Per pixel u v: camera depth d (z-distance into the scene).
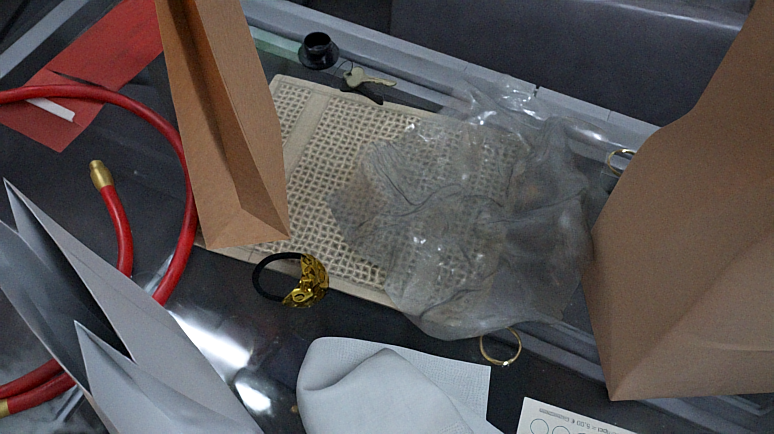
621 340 0.412
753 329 0.331
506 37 1.057
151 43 0.617
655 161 0.362
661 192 0.364
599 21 0.985
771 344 0.347
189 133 0.394
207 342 0.974
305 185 0.533
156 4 0.308
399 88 0.621
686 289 0.331
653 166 0.365
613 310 0.425
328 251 0.499
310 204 0.523
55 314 0.368
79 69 0.591
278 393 0.952
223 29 0.394
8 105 0.581
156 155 1.709
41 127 0.567
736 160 0.311
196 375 0.346
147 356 0.272
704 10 0.955
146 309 0.366
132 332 0.280
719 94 0.296
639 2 0.963
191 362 0.362
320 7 2.034
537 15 1.007
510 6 1.010
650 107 1.086
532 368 0.976
